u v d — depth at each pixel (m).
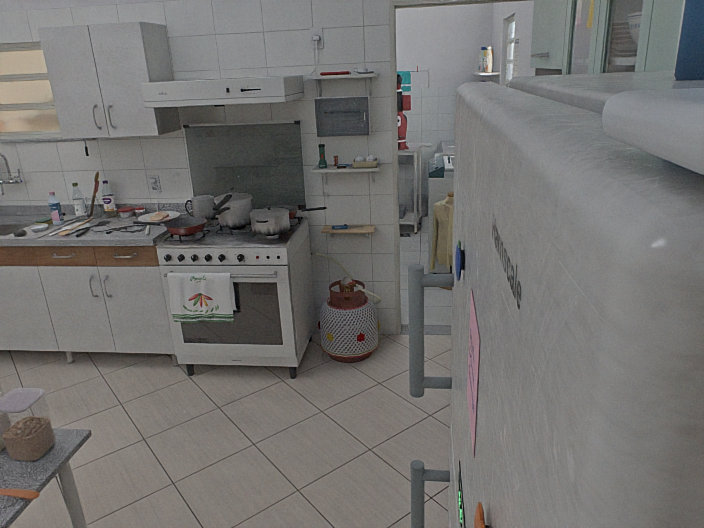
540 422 0.174
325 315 3.403
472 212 0.430
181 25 3.274
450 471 0.818
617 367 0.109
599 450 0.119
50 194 3.455
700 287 0.095
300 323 3.309
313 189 3.524
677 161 0.099
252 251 3.010
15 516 1.346
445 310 4.141
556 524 0.152
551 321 0.158
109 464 2.661
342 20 3.153
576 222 0.133
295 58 3.258
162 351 3.419
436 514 2.275
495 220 0.283
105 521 2.320
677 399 0.103
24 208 3.809
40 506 2.419
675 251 0.096
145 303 3.313
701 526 0.111
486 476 0.329
